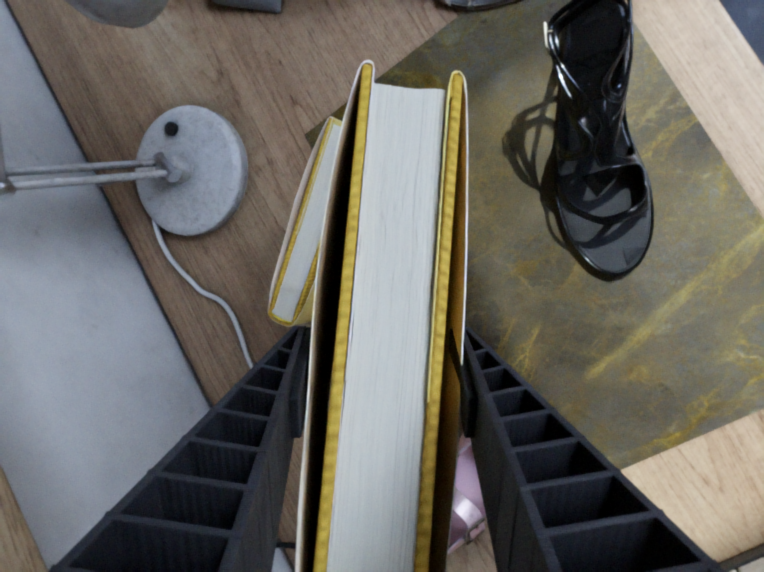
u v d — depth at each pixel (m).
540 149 0.567
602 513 0.094
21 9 0.781
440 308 0.136
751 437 0.523
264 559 0.093
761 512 0.523
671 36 0.525
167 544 0.079
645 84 0.533
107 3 0.411
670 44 0.525
